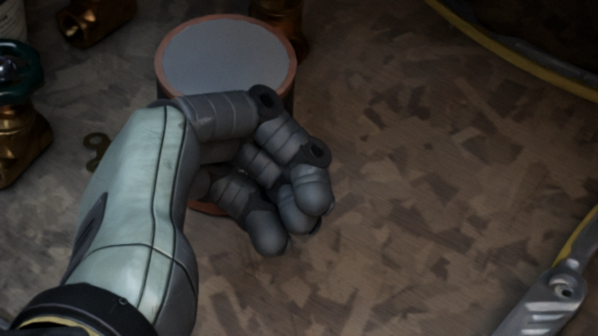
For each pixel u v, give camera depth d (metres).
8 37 0.876
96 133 0.911
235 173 0.733
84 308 0.567
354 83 0.952
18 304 0.823
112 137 0.911
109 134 0.913
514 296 0.841
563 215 0.883
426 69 0.963
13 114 0.849
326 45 0.975
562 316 0.811
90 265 0.595
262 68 0.820
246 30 0.840
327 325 0.822
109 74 0.948
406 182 0.896
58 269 0.841
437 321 0.827
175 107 0.663
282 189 0.714
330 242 0.862
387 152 0.912
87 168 0.883
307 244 0.861
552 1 1.013
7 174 0.864
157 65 0.818
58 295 0.575
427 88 0.951
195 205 0.863
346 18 0.993
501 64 0.969
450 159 0.910
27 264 0.842
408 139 0.920
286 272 0.846
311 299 0.834
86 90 0.938
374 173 0.900
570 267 0.848
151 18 0.985
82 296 0.572
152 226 0.598
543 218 0.881
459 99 0.946
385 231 0.869
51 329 0.559
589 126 0.934
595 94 0.944
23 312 0.579
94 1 0.937
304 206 0.688
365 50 0.973
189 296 0.596
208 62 0.821
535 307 0.814
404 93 0.947
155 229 0.597
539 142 0.923
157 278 0.585
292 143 0.695
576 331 0.826
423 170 0.903
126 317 0.571
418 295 0.839
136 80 0.946
